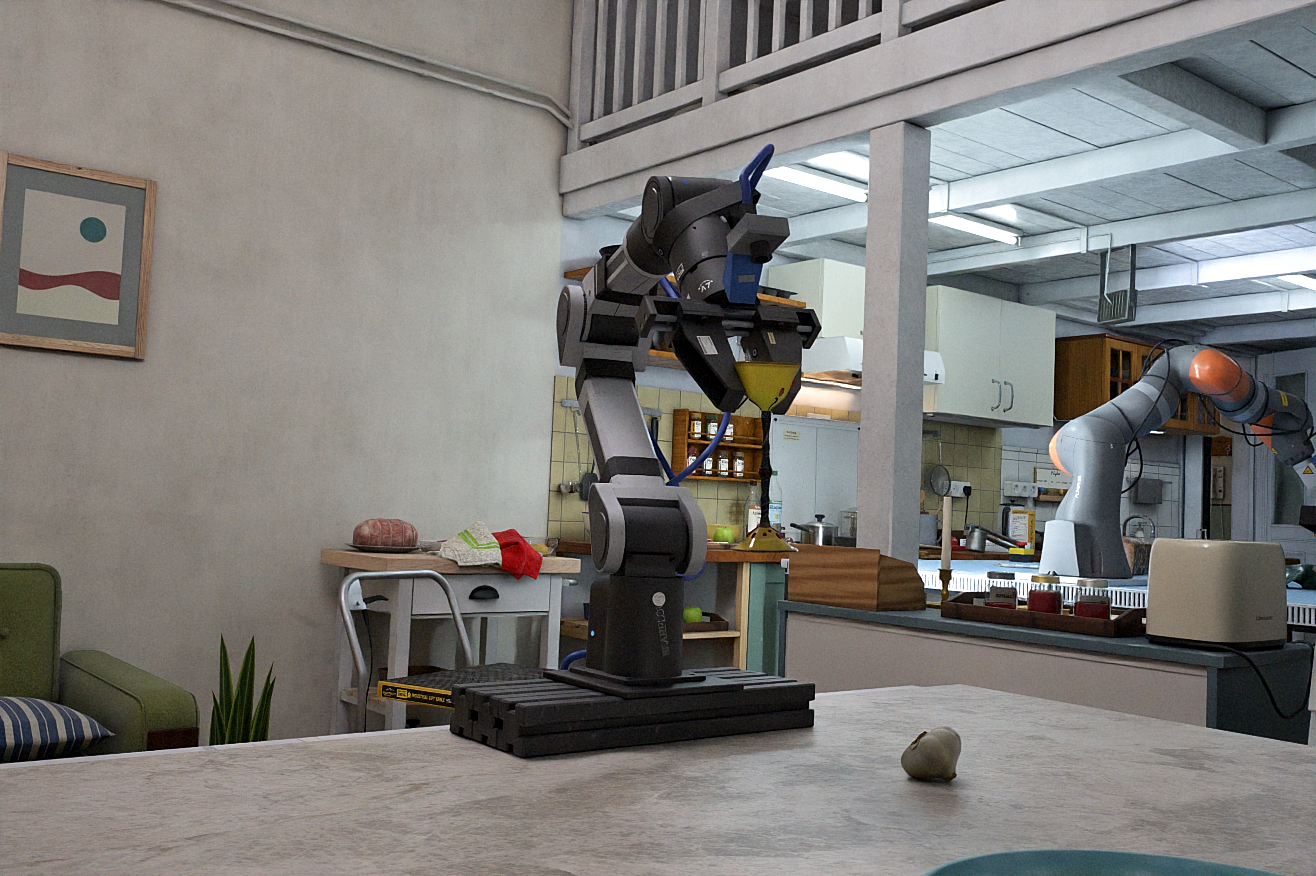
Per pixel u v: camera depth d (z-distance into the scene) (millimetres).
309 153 3840
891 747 1045
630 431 1174
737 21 5013
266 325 3743
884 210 3225
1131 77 2968
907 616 2543
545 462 4377
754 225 896
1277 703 2159
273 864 645
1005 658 2361
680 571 1095
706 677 1095
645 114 4112
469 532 3710
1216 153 3522
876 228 3243
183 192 3593
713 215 998
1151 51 2668
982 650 2404
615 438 1160
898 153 3201
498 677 2877
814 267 4887
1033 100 3423
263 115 3749
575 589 4449
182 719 2707
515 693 1005
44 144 3359
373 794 805
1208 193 4282
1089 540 3296
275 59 3777
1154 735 1161
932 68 3103
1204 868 617
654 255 1074
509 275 4297
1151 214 4614
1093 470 3296
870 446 3205
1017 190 4049
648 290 1191
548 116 4414
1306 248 5014
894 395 3156
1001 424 5664
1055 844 753
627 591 1056
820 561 2766
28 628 3089
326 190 3874
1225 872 613
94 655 3205
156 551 3525
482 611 3632
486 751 957
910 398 3192
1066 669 2256
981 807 841
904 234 3190
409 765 896
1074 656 2243
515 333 4308
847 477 5327
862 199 4358
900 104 3208
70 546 3381
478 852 683
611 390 1220
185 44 3605
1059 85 2899
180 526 3569
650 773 903
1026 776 949
